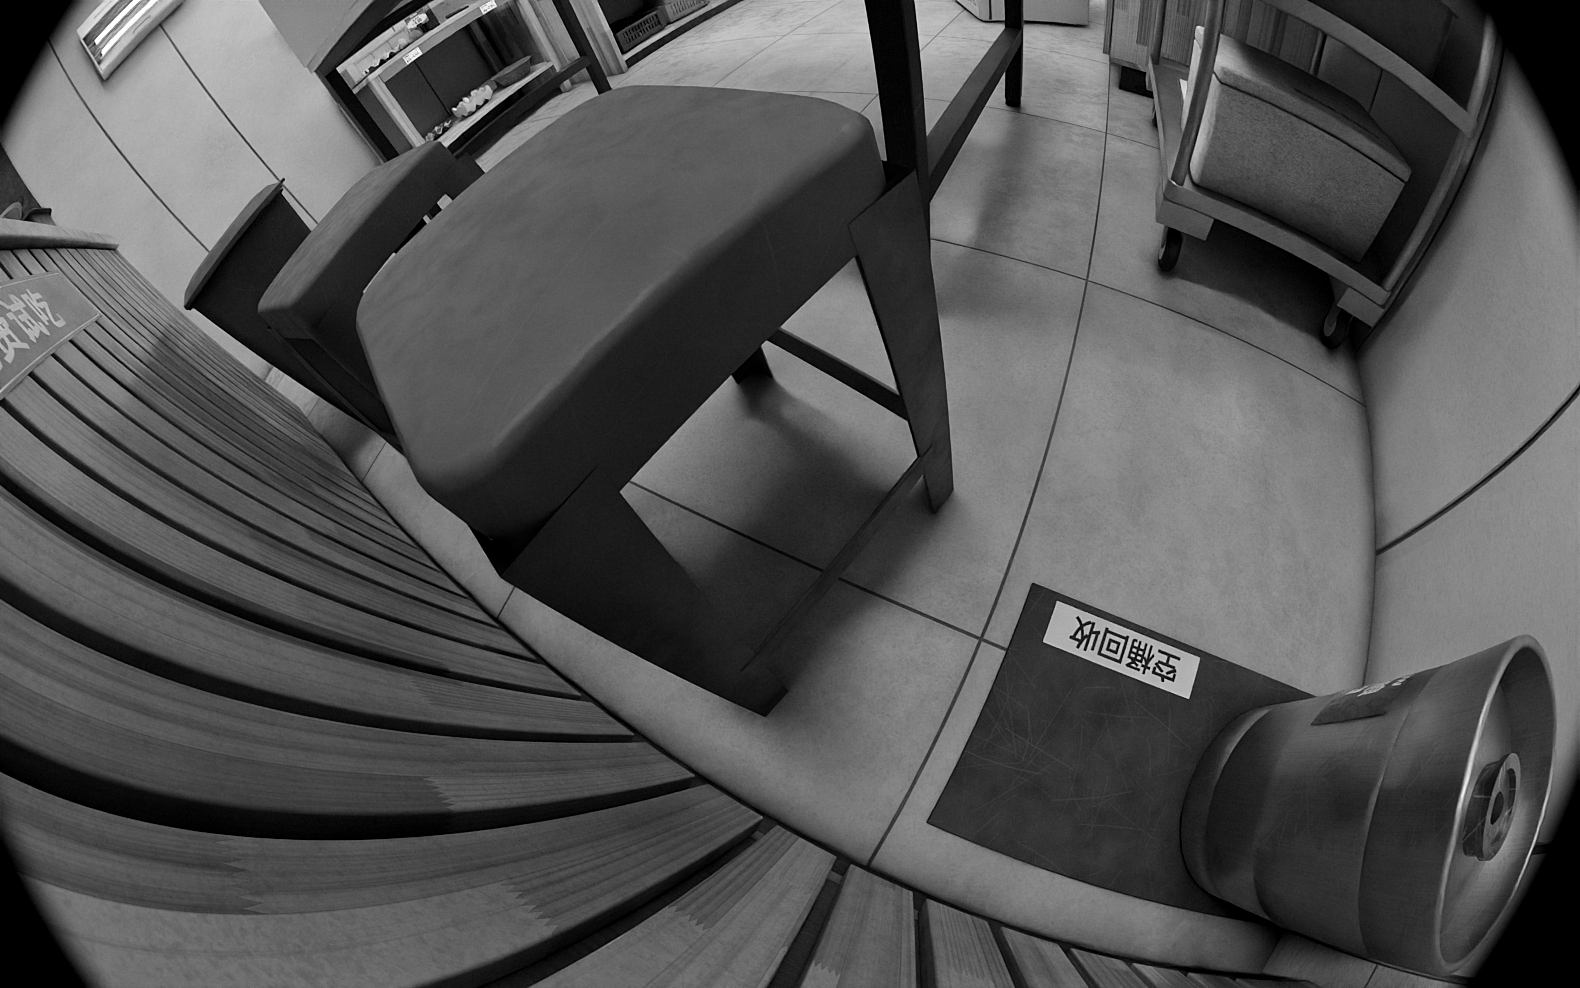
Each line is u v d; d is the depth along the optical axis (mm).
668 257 186
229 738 96
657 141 242
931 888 420
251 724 112
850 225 231
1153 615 482
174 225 826
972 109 626
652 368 195
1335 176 346
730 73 1390
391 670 252
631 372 189
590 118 294
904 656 540
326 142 1288
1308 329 557
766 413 721
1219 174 499
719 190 200
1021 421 626
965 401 657
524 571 197
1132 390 604
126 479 131
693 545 658
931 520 600
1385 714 159
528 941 118
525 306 197
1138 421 583
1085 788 422
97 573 74
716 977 147
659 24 1731
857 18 1491
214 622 138
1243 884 232
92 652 53
